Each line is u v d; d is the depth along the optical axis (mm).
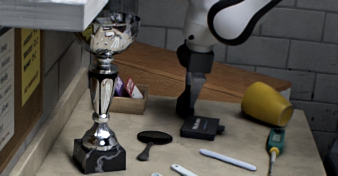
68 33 1605
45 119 1454
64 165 1371
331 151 3268
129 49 2710
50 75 1456
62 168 1358
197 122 1582
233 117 1674
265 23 3178
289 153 1475
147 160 1410
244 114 1699
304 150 1495
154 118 1643
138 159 1413
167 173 1354
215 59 3294
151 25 3285
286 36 3184
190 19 1492
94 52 1249
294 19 3144
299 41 3183
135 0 3148
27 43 1153
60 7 428
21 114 1170
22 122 1184
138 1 3246
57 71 1526
